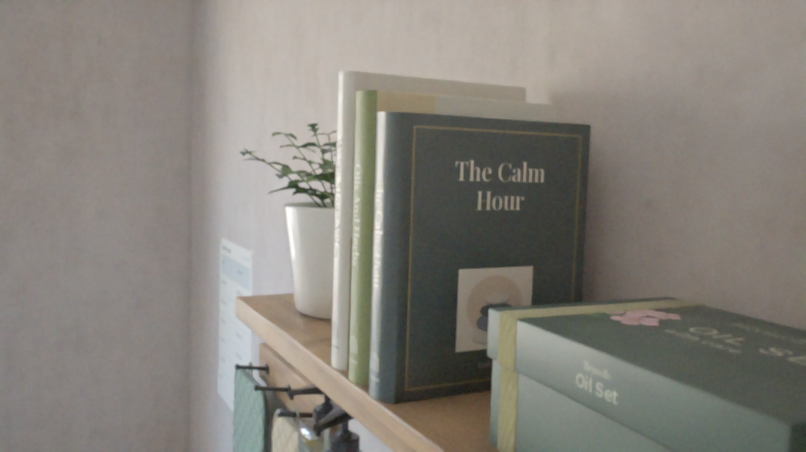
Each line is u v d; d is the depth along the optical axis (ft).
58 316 5.572
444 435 1.219
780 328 1.087
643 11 1.478
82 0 5.456
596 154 1.607
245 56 4.340
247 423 3.733
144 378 5.912
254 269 4.200
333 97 3.044
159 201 5.843
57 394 5.618
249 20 4.249
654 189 1.456
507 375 1.133
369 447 2.741
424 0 2.317
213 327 5.222
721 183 1.312
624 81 1.528
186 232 5.964
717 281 1.322
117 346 5.792
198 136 5.654
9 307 5.411
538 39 1.790
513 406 1.117
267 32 3.916
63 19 5.408
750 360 0.895
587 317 1.122
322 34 3.155
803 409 0.715
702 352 0.927
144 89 5.715
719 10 1.313
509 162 1.437
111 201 5.676
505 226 1.447
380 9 2.617
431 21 2.277
